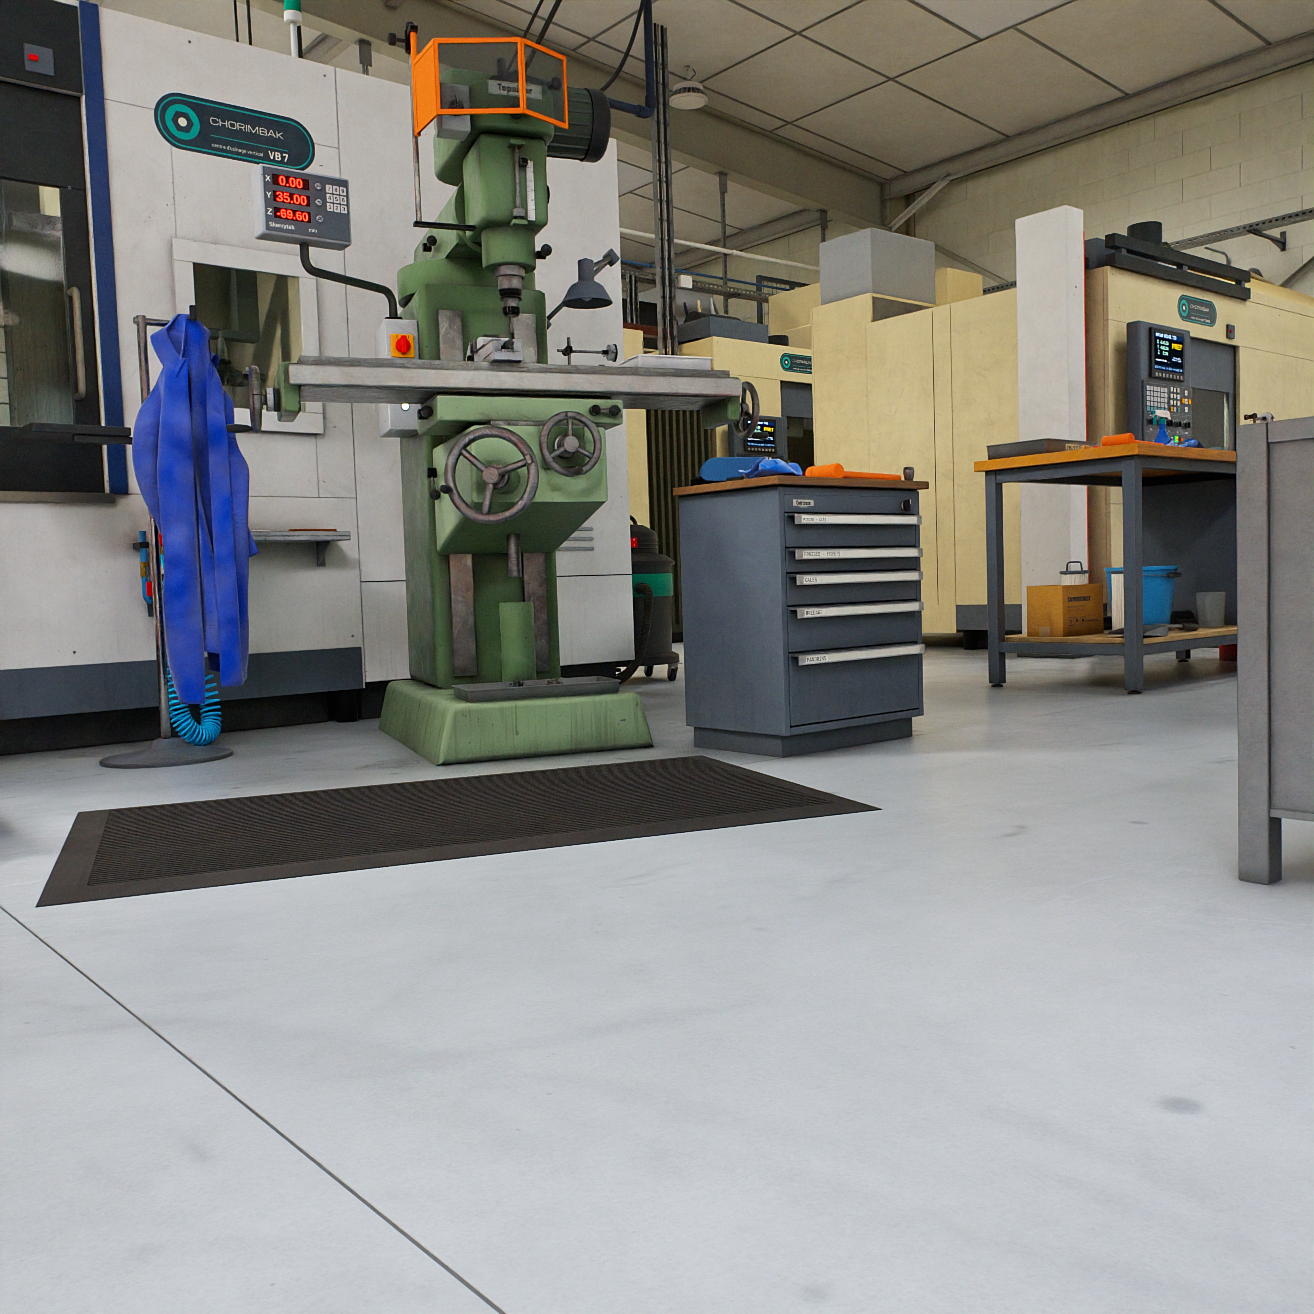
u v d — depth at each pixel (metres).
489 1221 0.904
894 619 3.413
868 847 2.103
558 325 4.932
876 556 3.312
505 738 3.304
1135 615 4.439
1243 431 1.750
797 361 10.119
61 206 3.794
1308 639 1.708
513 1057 1.218
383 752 3.562
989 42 9.742
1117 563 6.623
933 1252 0.843
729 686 3.299
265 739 3.984
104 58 3.823
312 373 3.118
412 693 3.766
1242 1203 0.894
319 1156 1.018
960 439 7.280
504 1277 0.830
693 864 2.021
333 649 4.351
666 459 9.233
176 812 2.622
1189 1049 1.181
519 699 3.338
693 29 9.678
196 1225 0.913
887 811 2.417
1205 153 10.511
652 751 3.390
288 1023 1.336
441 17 9.400
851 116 11.154
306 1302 0.809
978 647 7.399
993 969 1.437
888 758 3.113
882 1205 0.908
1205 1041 1.199
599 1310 0.789
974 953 1.500
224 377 4.318
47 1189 0.977
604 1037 1.263
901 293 8.029
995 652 4.909
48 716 3.860
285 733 4.137
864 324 7.847
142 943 1.667
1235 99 10.289
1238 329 7.425
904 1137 1.016
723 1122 1.056
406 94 4.481
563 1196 0.937
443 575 3.743
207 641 3.472
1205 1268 0.813
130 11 9.680
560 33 9.810
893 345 7.617
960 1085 1.115
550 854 2.133
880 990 1.377
